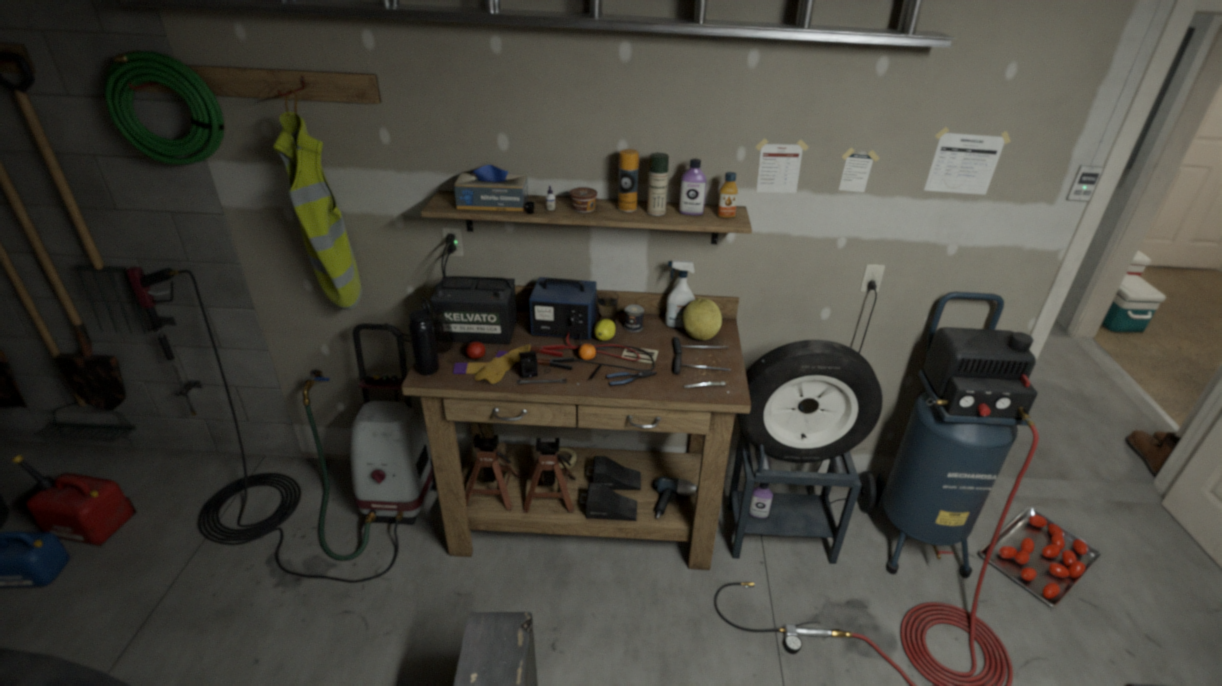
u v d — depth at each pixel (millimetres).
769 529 2698
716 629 2454
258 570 2580
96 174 2359
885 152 2226
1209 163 4786
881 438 2923
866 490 2899
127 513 2737
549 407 2200
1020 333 2314
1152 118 3702
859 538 2841
